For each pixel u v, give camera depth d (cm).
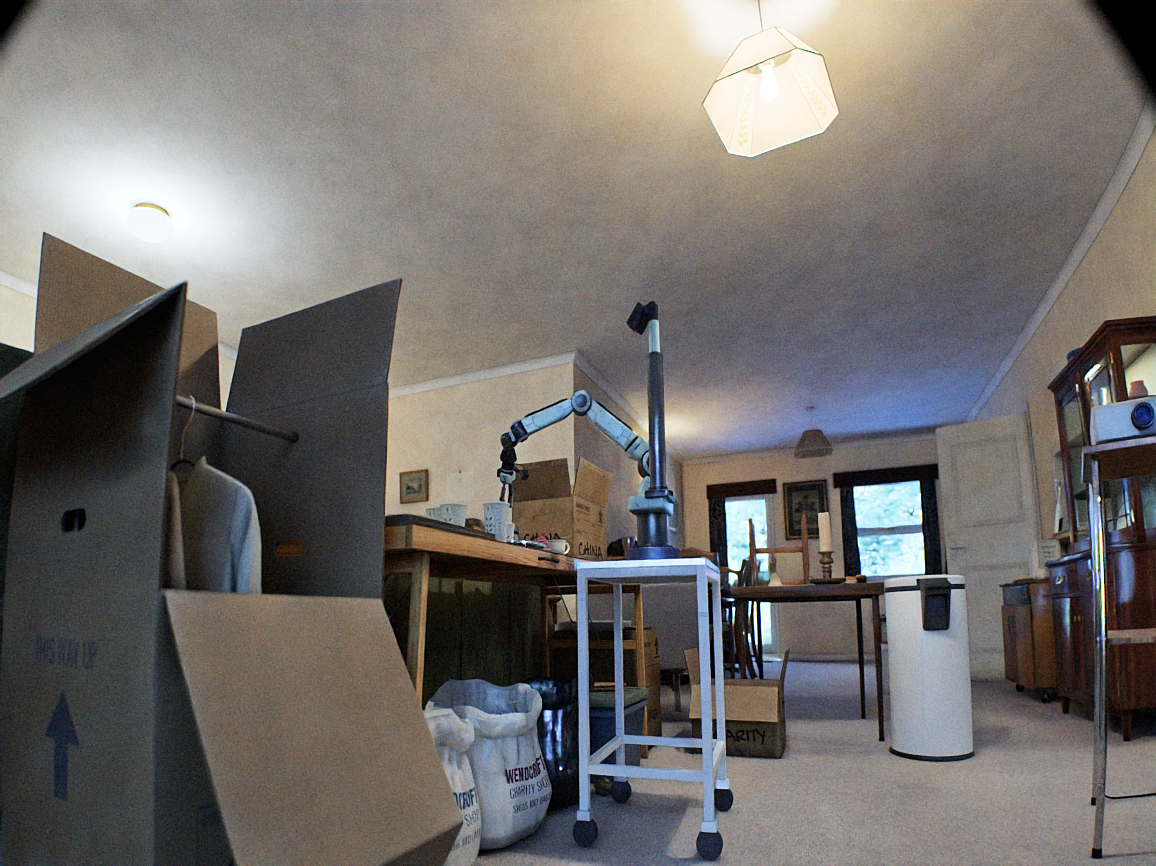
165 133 257.7
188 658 75.9
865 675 587.6
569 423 509.0
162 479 79.2
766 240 356.2
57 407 96.1
